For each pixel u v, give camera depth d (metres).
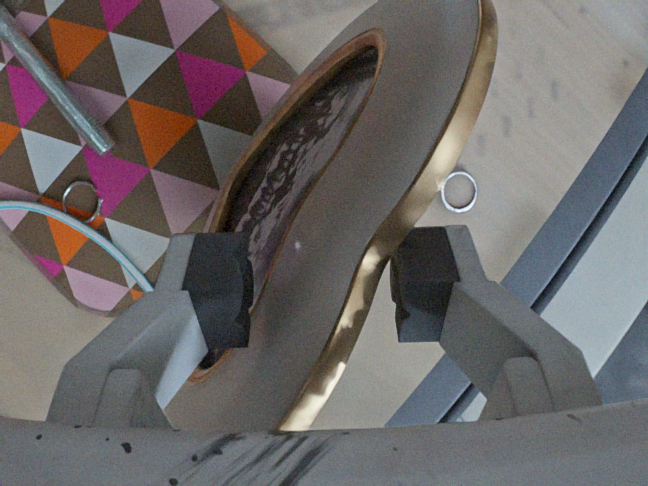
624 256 0.291
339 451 0.052
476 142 0.237
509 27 0.235
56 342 0.228
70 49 0.216
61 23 0.214
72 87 0.217
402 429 0.054
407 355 0.242
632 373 0.324
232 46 0.222
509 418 0.055
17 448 0.050
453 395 0.259
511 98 0.237
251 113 0.225
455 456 0.050
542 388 0.064
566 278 0.268
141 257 0.226
